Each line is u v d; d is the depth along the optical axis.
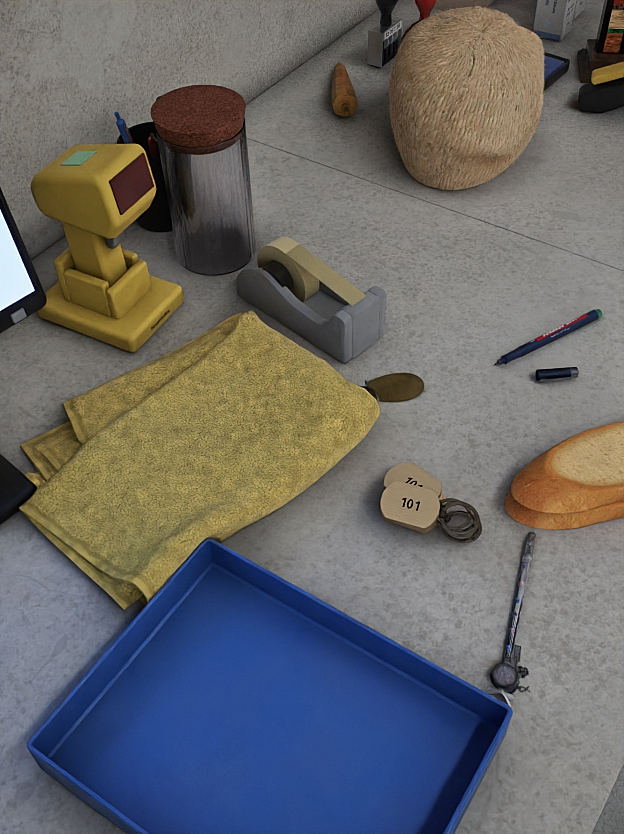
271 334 0.806
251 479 0.708
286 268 0.852
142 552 0.665
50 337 0.876
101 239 0.816
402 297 0.901
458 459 0.759
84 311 0.867
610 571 0.682
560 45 1.247
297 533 0.713
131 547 0.675
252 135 1.114
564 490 0.689
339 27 1.277
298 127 1.123
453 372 0.828
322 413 0.745
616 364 0.829
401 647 0.607
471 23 0.983
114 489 0.713
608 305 0.884
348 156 1.076
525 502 0.699
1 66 0.831
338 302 0.865
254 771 0.585
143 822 0.565
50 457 0.757
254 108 1.157
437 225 0.979
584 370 0.825
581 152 1.067
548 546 0.698
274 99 1.171
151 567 0.642
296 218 0.995
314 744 0.595
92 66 0.923
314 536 0.711
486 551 0.697
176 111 0.832
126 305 0.859
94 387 0.829
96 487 0.720
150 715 0.612
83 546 0.692
